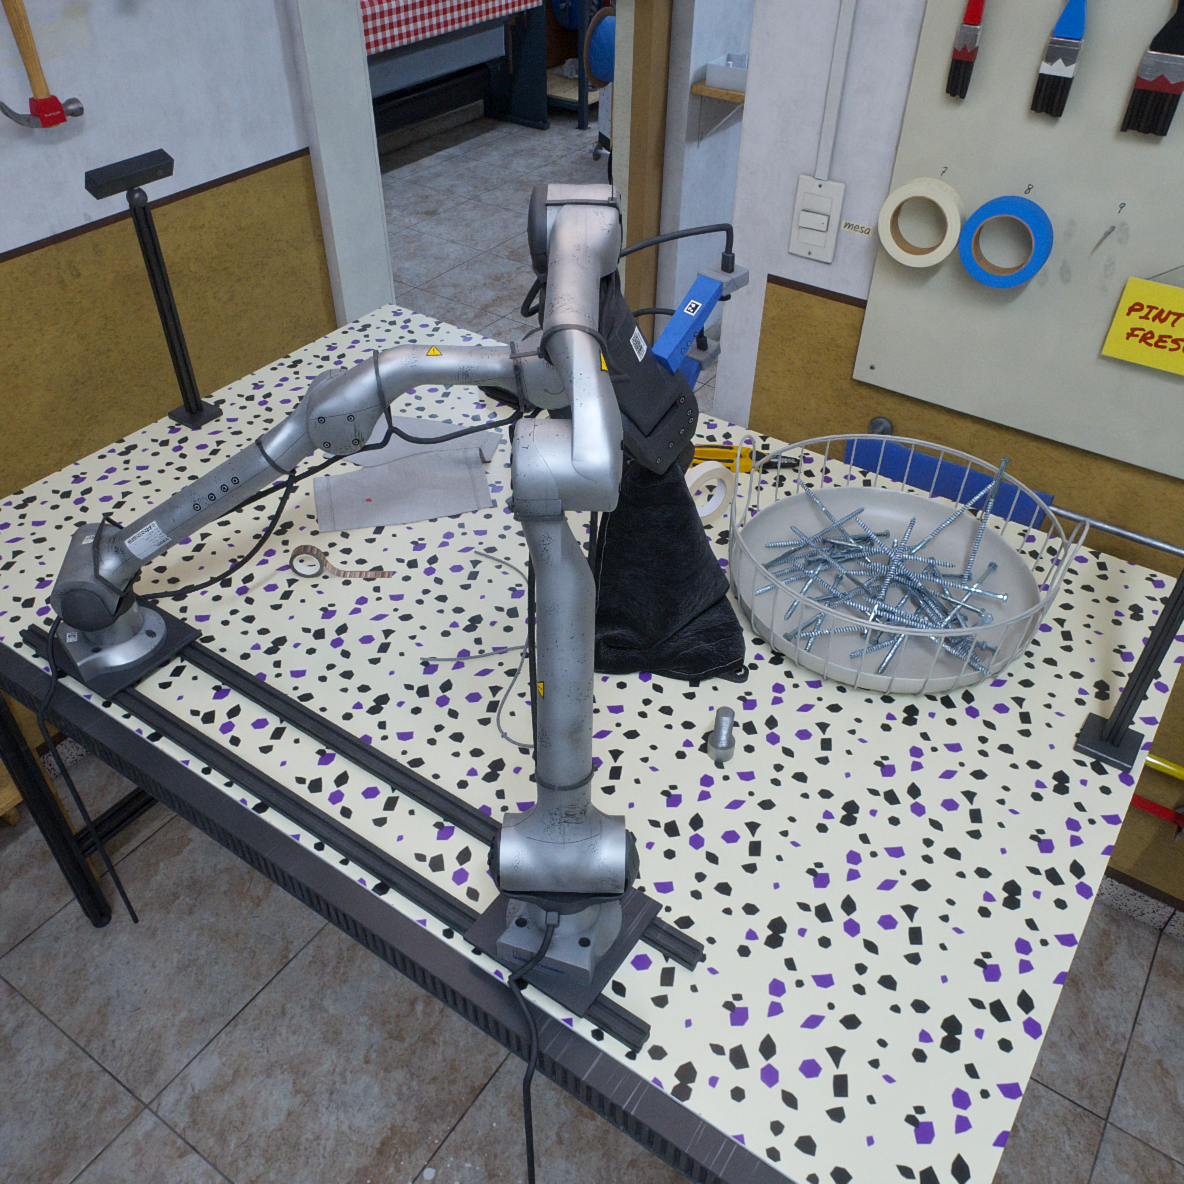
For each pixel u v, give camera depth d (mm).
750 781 1124
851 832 1076
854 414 1750
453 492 1522
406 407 1708
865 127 1491
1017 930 993
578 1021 917
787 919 997
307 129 2118
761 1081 880
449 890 1015
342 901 1008
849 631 1273
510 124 5656
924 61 1383
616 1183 1619
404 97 4932
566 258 779
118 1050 1766
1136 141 1296
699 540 1188
